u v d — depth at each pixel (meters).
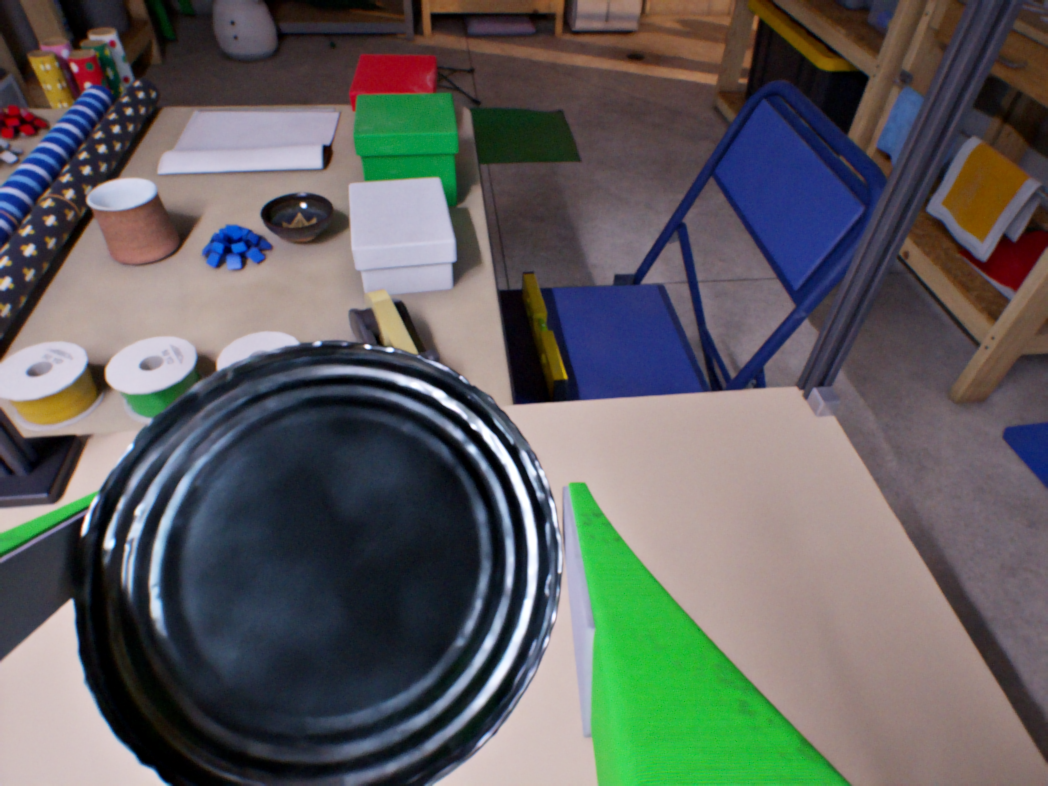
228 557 0.121
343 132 1.152
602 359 1.141
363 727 0.114
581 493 0.129
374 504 0.128
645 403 0.569
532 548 0.128
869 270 0.481
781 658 0.416
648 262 1.299
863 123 2.024
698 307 1.391
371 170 0.932
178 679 0.113
